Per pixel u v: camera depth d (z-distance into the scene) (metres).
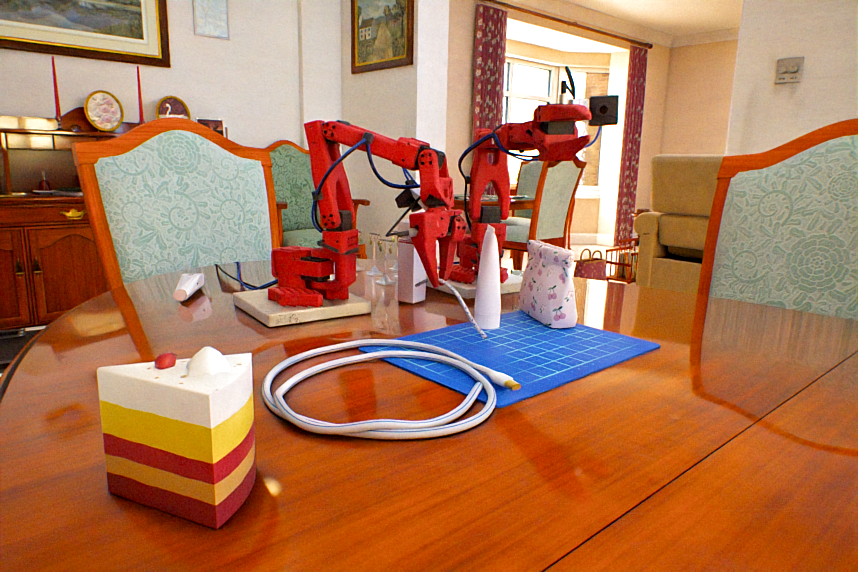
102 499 0.380
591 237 7.340
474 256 0.997
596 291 1.038
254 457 0.404
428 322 0.815
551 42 6.384
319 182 0.783
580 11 5.972
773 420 0.521
